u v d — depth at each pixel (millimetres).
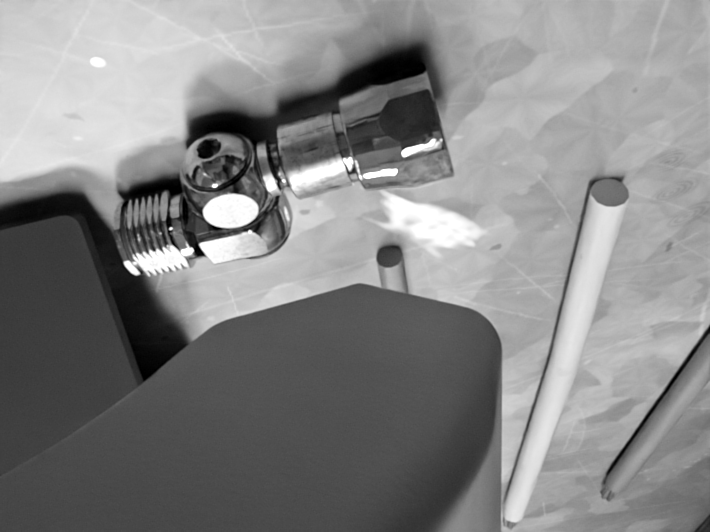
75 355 256
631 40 238
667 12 232
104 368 258
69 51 212
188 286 293
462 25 225
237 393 69
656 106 260
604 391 403
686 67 249
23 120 227
